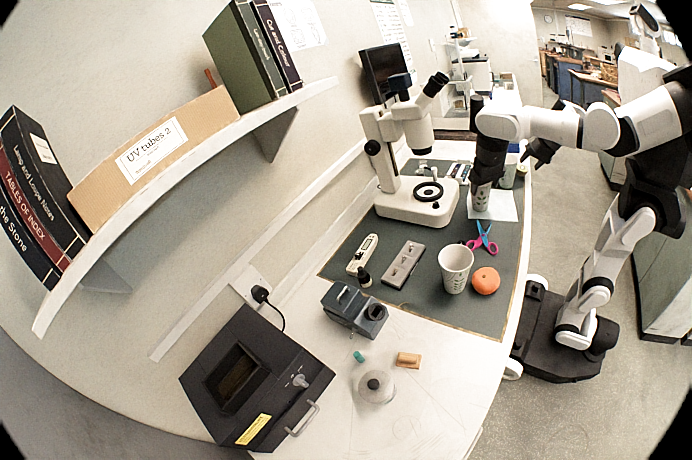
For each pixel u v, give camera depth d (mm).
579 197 1408
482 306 463
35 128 120
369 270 672
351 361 482
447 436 287
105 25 187
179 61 354
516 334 845
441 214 655
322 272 728
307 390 389
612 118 167
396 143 1096
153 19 266
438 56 1460
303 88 389
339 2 637
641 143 134
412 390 387
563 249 1197
